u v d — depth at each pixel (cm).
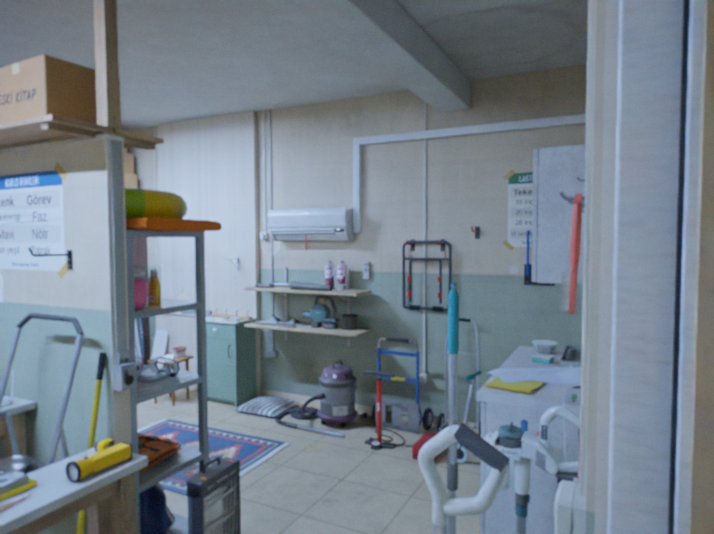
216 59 353.4
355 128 449.8
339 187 459.8
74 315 212.4
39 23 293.9
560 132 374.4
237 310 502.4
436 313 424.1
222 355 483.7
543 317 386.0
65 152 210.0
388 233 440.3
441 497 94.0
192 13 281.6
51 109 195.6
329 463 358.1
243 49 335.0
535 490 211.9
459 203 410.9
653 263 43.3
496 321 402.1
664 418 43.5
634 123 43.5
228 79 397.4
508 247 395.1
